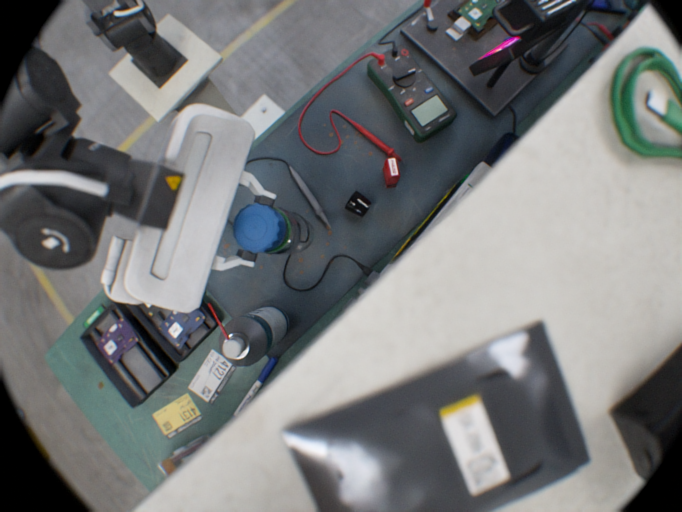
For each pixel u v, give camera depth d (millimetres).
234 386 565
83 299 1331
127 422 558
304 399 169
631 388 169
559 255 176
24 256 195
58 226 192
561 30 489
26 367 1300
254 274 581
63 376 566
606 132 182
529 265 175
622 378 169
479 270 175
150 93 594
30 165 180
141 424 558
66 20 1467
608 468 164
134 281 279
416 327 172
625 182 179
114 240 275
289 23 1444
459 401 162
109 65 1433
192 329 562
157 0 1465
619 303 173
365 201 558
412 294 174
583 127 183
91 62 1436
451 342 172
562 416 165
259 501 164
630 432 152
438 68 616
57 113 201
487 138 603
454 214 178
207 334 554
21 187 167
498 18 356
